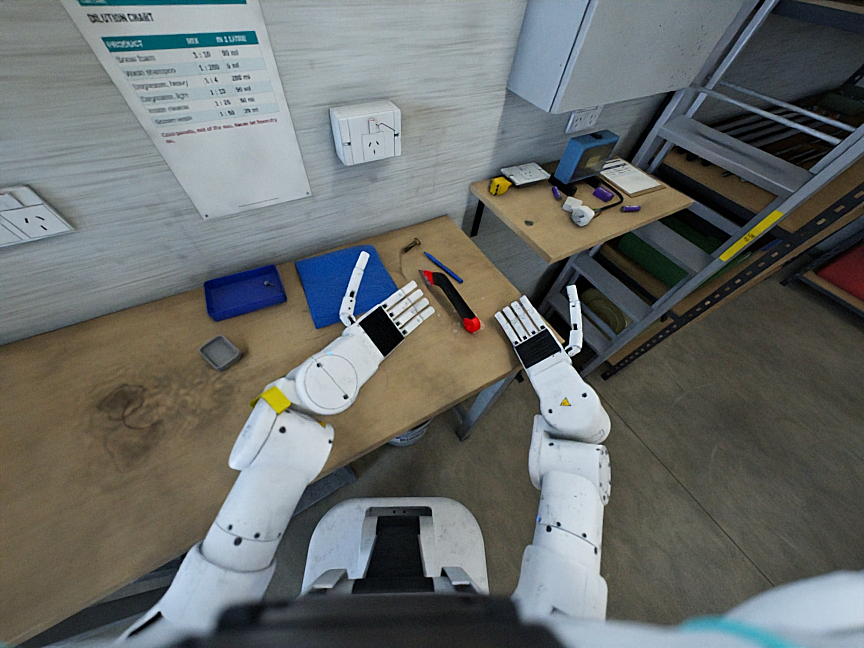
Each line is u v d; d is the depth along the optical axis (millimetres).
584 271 1296
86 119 403
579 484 389
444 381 571
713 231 1028
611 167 917
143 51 382
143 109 419
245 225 610
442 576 478
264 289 667
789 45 1087
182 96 428
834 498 1349
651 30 554
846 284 1938
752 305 2000
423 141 663
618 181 872
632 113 941
